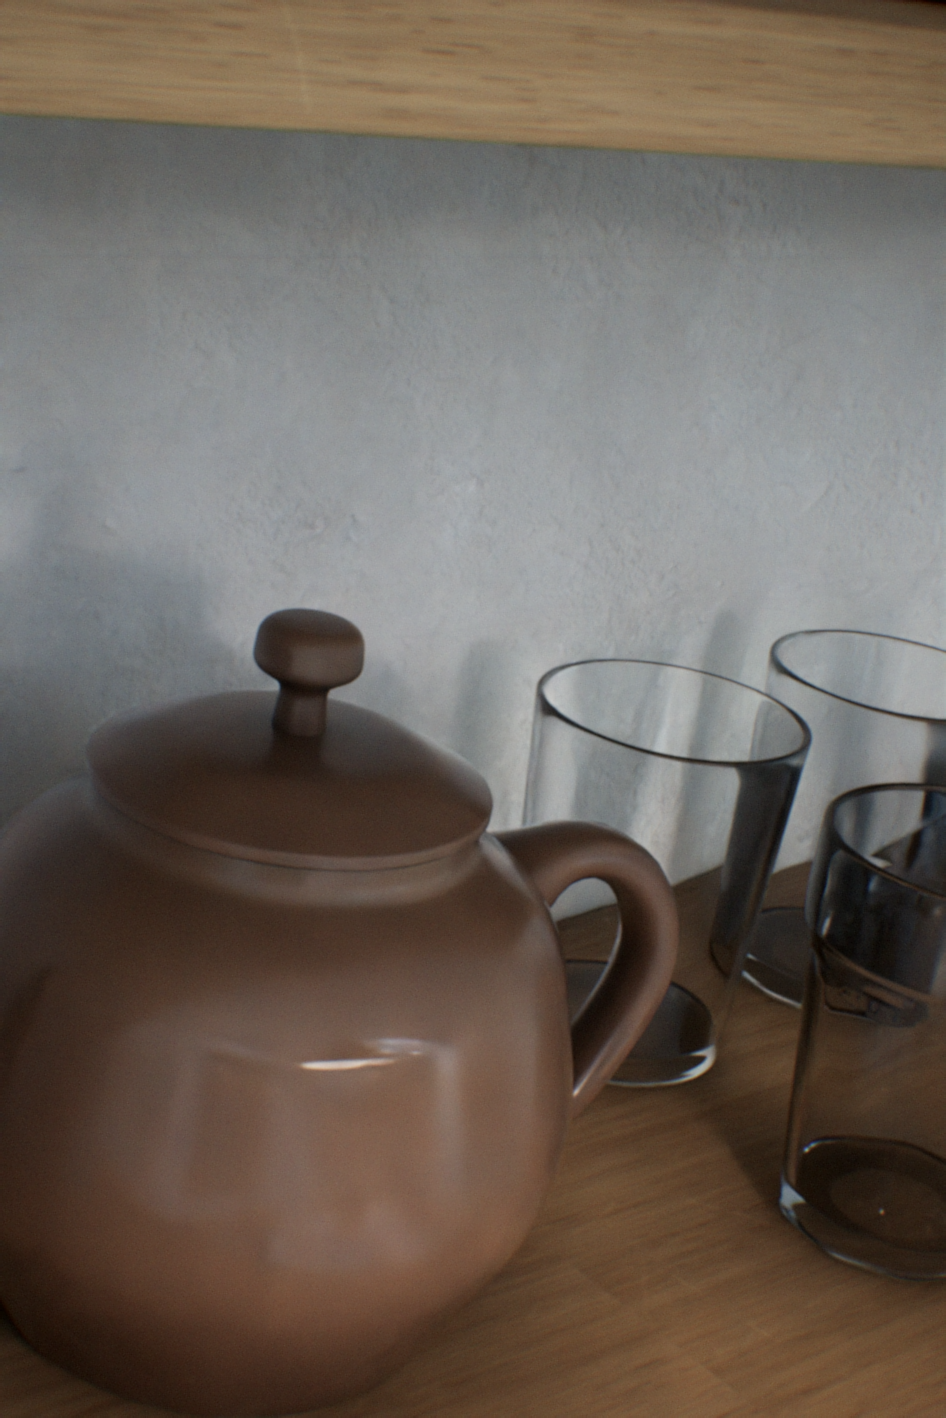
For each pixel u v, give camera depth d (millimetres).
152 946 433
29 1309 465
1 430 536
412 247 594
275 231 565
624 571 688
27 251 524
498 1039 449
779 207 674
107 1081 431
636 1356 517
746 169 660
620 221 636
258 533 595
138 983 431
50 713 574
